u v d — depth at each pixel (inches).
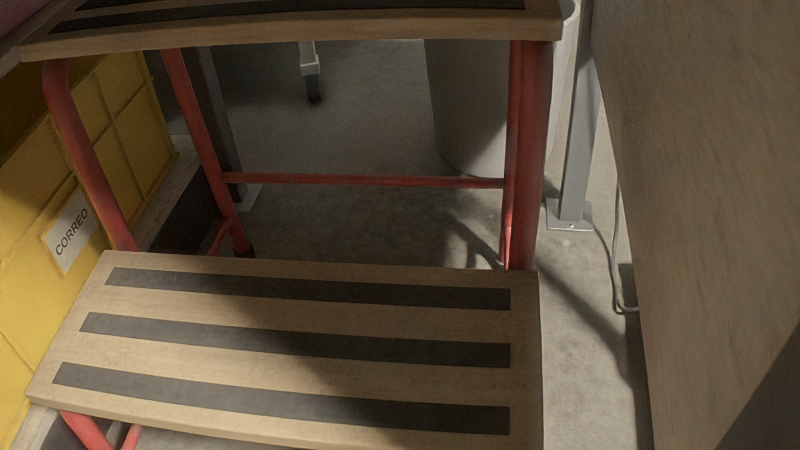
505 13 14.49
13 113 34.90
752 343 8.20
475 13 14.56
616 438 25.18
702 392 10.15
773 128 7.86
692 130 11.85
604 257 33.38
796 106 7.10
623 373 27.67
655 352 13.73
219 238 31.04
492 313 18.56
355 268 20.36
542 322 30.37
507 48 31.98
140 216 31.29
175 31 15.48
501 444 15.26
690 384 10.89
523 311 18.53
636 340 29.01
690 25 11.89
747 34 8.76
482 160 38.04
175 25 15.57
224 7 16.09
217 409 16.49
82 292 20.21
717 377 9.49
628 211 18.06
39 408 22.40
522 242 19.28
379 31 14.94
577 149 32.03
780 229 7.55
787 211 7.35
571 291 31.74
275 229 36.89
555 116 37.49
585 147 31.86
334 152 42.45
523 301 18.82
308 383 17.08
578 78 29.17
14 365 21.75
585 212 36.04
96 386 17.15
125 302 19.76
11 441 21.01
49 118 23.36
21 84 33.20
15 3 20.64
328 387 16.94
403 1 15.32
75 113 18.29
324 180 29.74
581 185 33.62
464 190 38.47
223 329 18.67
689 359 11.13
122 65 28.79
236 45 57.22
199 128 27.87
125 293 20.08
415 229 36.10
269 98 48.80
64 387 17.17
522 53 15.63
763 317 7.90
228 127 35.95
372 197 38.54
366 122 45.03
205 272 20.63
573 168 32.92
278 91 49.55
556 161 40.14
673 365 12.16
